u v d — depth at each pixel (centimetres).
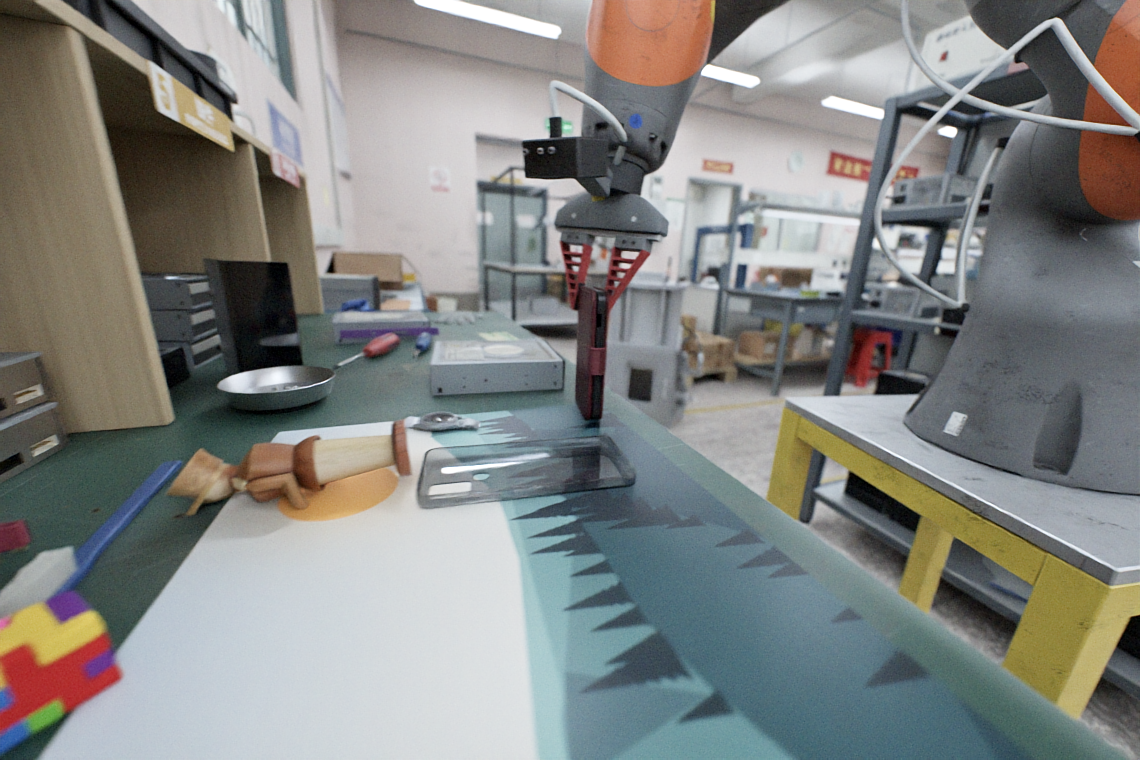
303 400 44.8
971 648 20.3
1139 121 36.5
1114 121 38.3
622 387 251.2
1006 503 40.1
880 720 16.8
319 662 18.1
